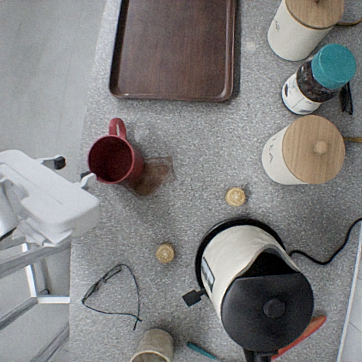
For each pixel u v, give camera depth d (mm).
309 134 375
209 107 517
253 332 287
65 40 1475
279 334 286
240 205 511
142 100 523
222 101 494
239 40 517
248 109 514
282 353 464
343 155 372
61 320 1448
